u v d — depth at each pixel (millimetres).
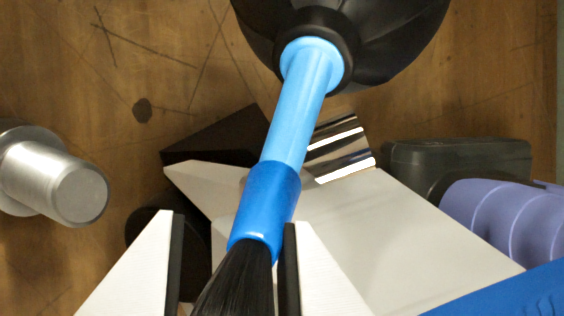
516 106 519
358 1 247
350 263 296
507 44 511
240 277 177
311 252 187
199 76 432
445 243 305
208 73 434
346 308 175
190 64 429
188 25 426
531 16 516
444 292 285
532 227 397
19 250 405
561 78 530
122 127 418
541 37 521
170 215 192
